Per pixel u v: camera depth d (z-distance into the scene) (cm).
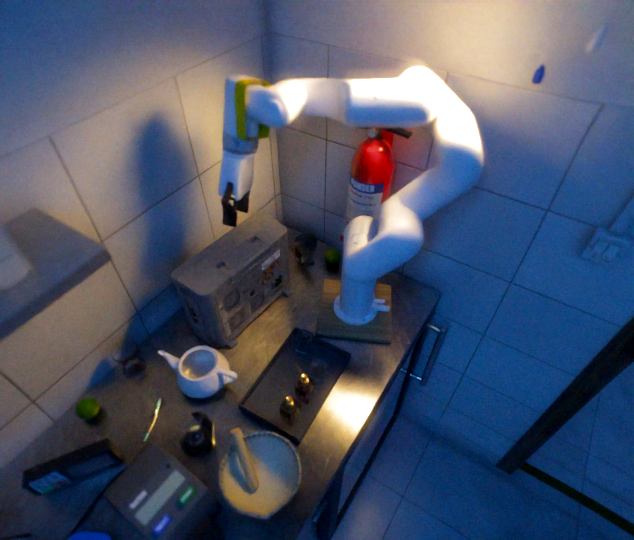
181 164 100.8
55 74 69.2
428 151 103.7
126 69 79.1
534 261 106.6
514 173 95.2
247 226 111.4
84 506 87.2
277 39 107.2
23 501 88.3
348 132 113.2
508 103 86.6
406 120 76.1
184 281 98.1
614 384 203.1
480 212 106.4
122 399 103.5
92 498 88.2
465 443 179.6
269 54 111.1
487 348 136.2
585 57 75.3
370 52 96.0
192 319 109.5
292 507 86.7
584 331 111.3
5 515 87.0
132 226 96.0
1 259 58.4
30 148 70.5
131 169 89.4
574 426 189.1
